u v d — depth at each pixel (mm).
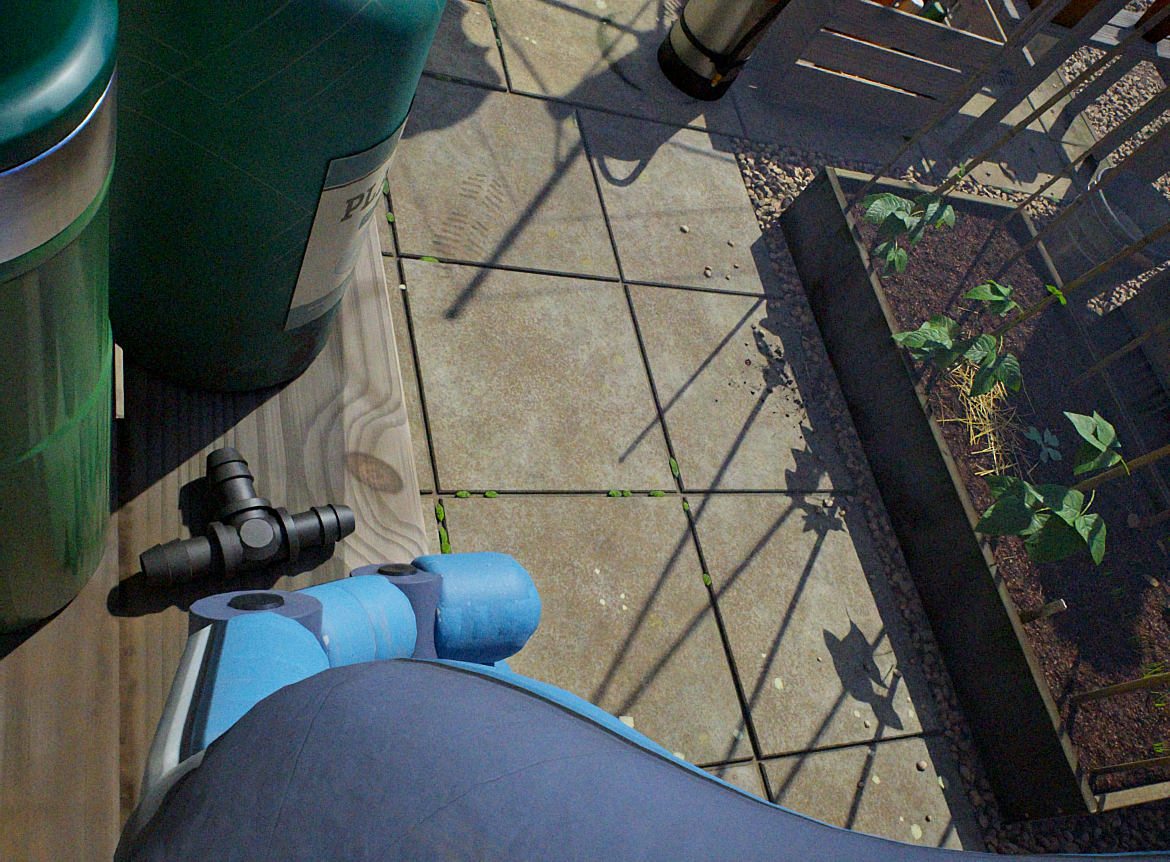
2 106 119
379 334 376
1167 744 1530
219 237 260
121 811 375
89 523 249
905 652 1568
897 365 1677
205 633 82
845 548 1624
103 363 200
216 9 199
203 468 321
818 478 1675
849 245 1783
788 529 1591
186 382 327
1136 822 1600
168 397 328
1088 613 1598
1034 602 1550
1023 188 2463
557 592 1353
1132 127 2609
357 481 342
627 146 1883
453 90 1751
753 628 1464
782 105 2176
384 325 379
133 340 315
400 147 1630
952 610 1572
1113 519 1737
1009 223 2093
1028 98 2722
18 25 116
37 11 118
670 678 1363
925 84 2155
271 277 279
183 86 218
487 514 1366
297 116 225
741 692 1404
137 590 295
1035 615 1496
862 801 1401
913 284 1833
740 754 1352
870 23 1969
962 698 1556
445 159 1661
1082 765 1426
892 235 1692
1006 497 1459
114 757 272
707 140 2000
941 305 1825
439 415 1410
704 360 1697
